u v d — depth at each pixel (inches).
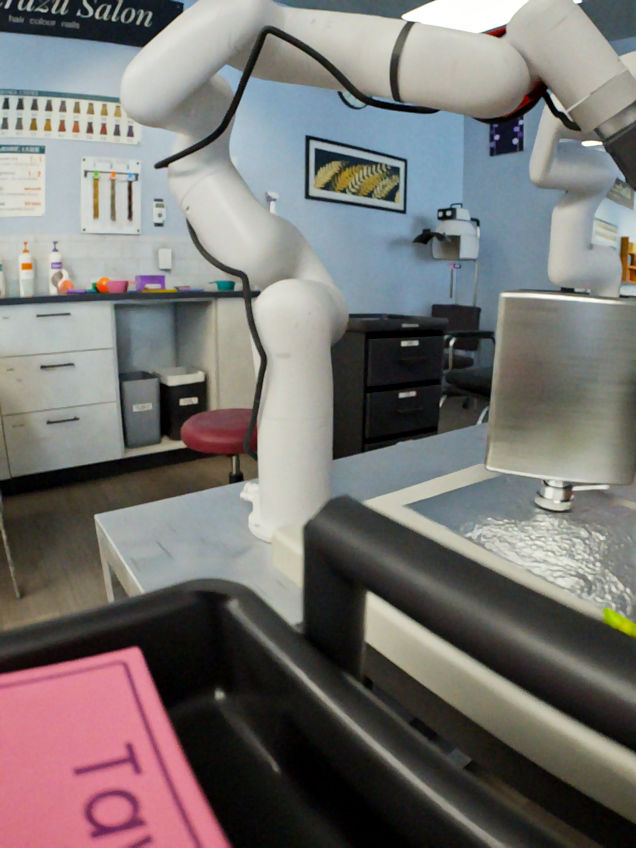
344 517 4.31
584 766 5.02
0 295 91.81
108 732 3.07
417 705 8.65
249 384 110.80
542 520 10.97
